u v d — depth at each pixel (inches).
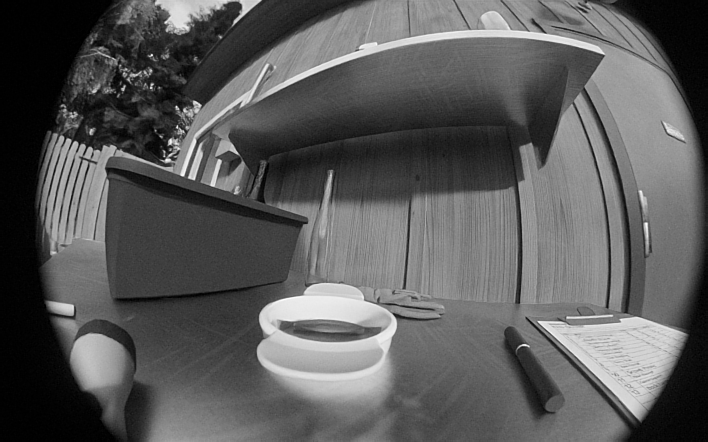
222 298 8.17
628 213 8.84
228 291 9.49
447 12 23.42
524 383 3.41
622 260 8.87
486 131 17.15
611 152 10.67
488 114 14.40
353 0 39.60
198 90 74.08
